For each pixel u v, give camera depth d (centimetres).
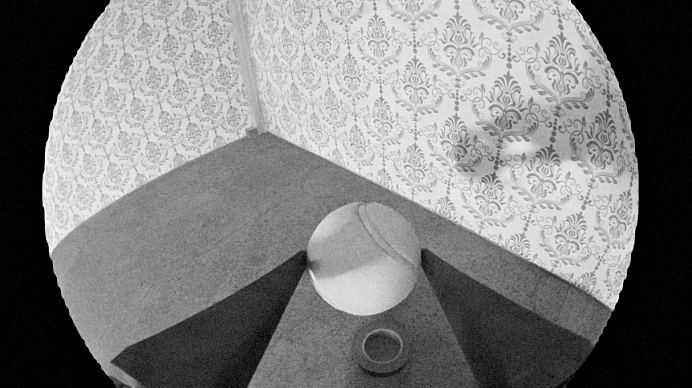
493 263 33.4
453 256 35.7
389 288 13.0
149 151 62.1
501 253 34.6
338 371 24.6
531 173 27.6
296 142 70.2
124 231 47.4
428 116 36.4
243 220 47.3
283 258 39.1
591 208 21.8
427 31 29.7
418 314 29.3
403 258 13.5
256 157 68.0
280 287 10.9
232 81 71.1
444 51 29.5
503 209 32.9
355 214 14.3
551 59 19.5
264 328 8.4
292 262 13.6
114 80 47.4
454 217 40.7
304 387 23.2
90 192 52.0
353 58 41.8
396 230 13.9
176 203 54.4
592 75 15.9
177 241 43.8
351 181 54.1
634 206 14.5
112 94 48.6
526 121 25.5
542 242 29.3
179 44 56.2
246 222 46.8
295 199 51.0
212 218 48.6
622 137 14.9
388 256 12.9
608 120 16.3
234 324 7.4
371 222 13.8
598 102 16.7
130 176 60.2
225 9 59.8
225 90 70.8
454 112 32.8
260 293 9.8
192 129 68.7
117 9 36.6
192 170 66.9
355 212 14.5
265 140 76.6
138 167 61.2
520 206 30.5
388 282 12.9
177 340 6.0
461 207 38.7
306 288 34.3
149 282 35.7
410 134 40.5
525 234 31.3
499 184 31.9
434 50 30.5
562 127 22.0
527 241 31.3
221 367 5.5
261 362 25.8
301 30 47.9
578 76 17.7
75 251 41.8
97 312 28.8
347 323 29.5
